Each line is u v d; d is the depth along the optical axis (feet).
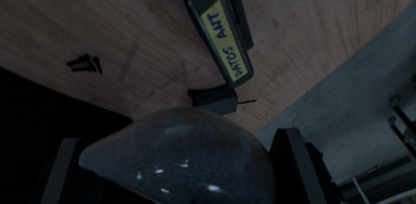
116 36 0.877
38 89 0.935
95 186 0.279
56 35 0.837
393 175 15.885
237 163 0.225
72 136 0.941
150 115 0.230
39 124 0.865
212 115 0.241
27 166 0.767
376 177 16.476
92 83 1.011
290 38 1.126
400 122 9.520
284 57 1.220
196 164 0.211
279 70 1.293
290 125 6.968
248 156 0.232
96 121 1.070
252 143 0.244
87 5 0.792
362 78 5.984
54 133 0.890
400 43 5.428
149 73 1.057
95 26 0.836
